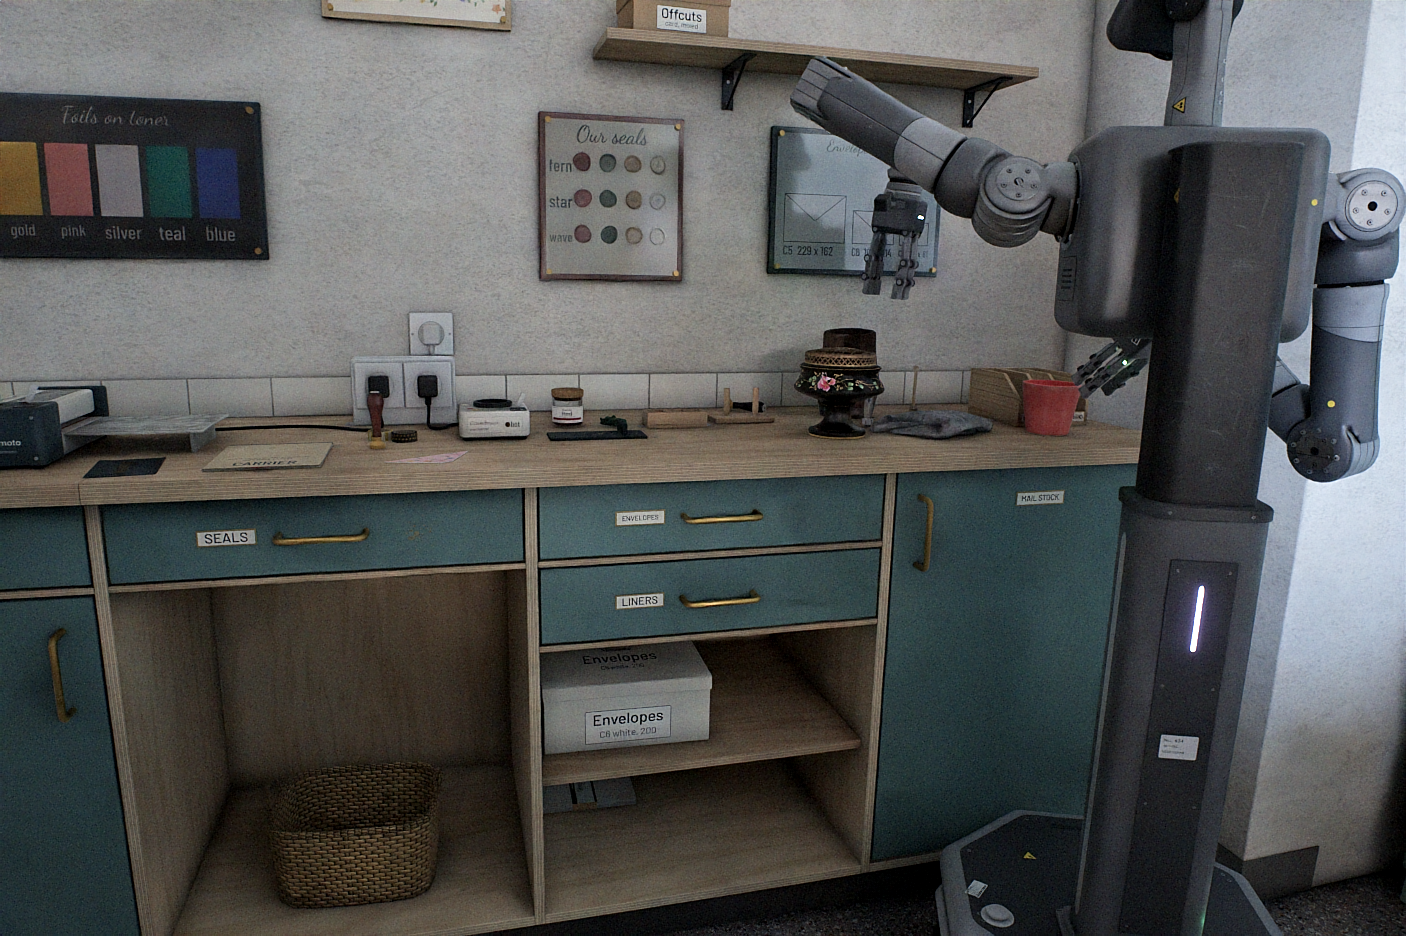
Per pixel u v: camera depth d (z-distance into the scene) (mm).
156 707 1441
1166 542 1103
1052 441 1650
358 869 1527
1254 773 1701
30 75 1560
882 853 1691
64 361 1664
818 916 1717
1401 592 1694
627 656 1703
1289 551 1616
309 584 1848
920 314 2087
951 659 1643
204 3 1607
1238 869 1736
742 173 1918
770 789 1935
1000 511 1607
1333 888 1797
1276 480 1638
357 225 1748
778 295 1991
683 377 1966
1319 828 1767
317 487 1271
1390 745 1774
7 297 1619
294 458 1356
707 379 1980
